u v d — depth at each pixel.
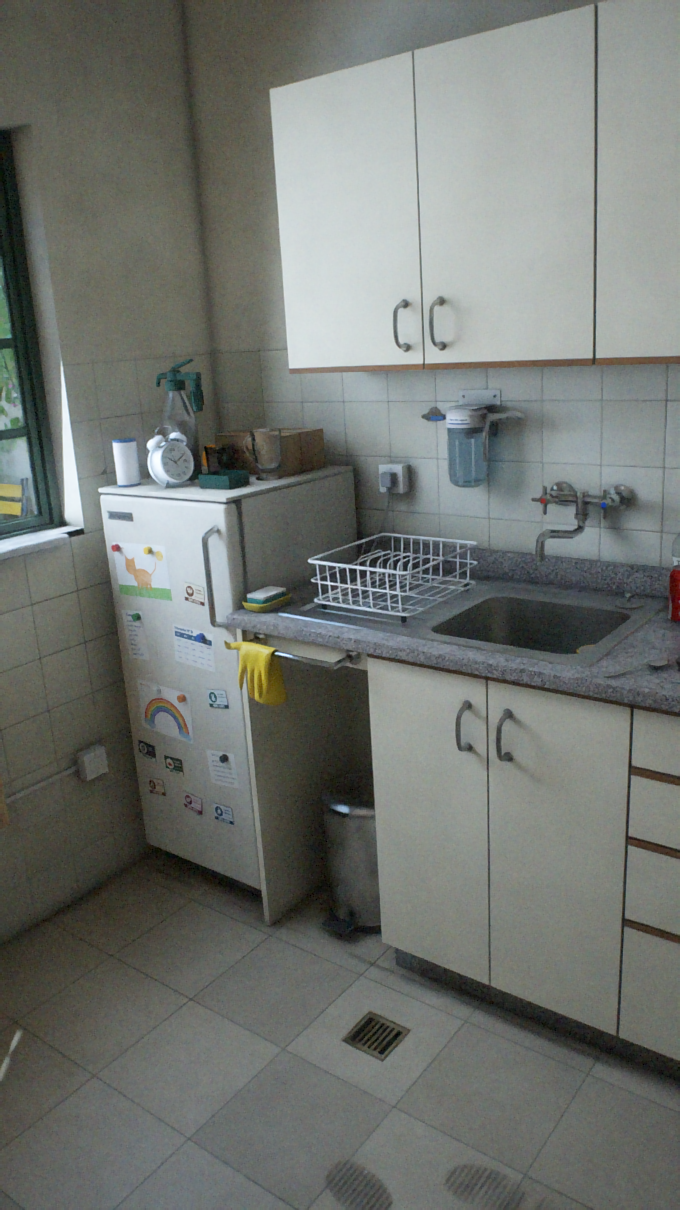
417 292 2.021
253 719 2.331
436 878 2.073
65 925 2.546
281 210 2.181
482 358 1.969
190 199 2.681
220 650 2.336
